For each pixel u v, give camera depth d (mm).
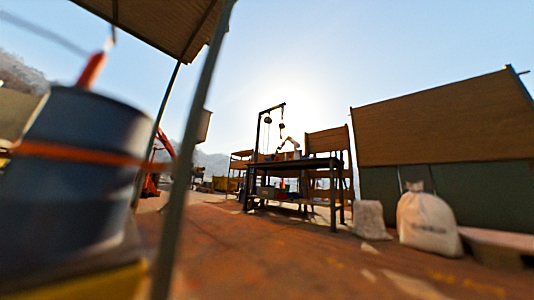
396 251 881
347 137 2028
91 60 489
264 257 786
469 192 1119
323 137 2345
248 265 690
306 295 500
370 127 1839
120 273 396
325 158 1573
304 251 888
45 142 368
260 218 1780
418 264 712
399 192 1470
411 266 694
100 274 367
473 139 1169
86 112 432
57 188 364
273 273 634
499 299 449
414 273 631
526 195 914
